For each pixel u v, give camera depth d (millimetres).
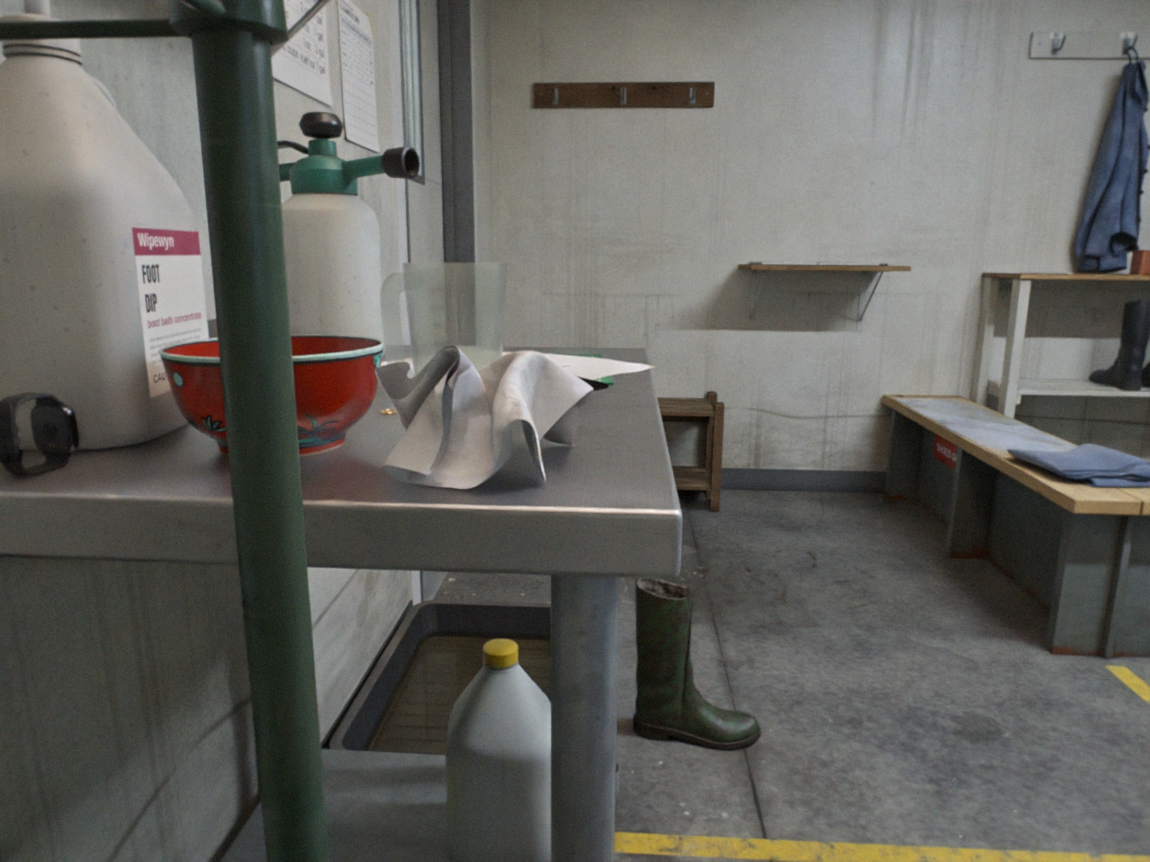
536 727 1021
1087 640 2082
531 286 3438
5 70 520
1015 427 2764
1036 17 3086
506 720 1015
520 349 1131
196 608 1076
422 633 2082
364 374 524
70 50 539
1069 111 3151
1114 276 2953
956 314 3350
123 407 534
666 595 1724
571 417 530
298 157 1379
